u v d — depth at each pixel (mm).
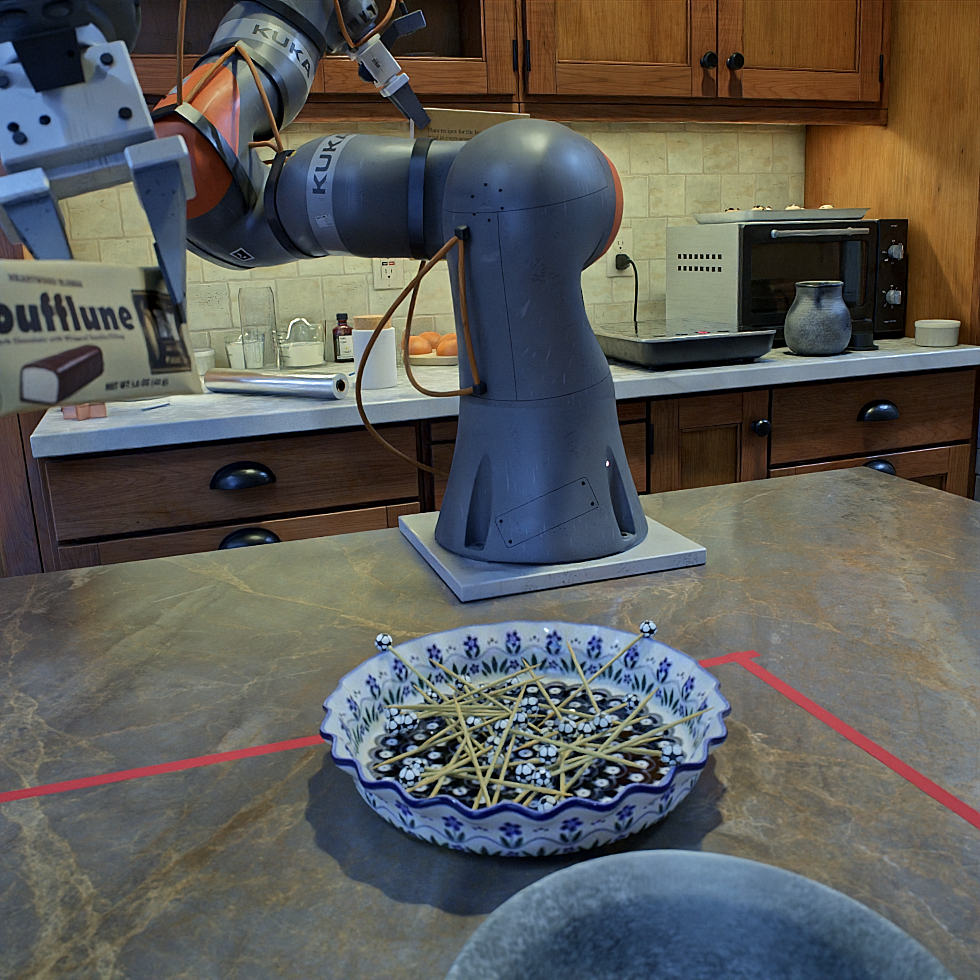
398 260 2135
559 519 986
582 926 410
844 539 1082
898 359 1864
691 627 859
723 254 2013
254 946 482
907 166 2094
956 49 1921
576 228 934
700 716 627
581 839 528
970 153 1925
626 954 415
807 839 550
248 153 1129
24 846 571
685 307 2185
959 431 1988
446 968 463
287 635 878
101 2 439
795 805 584
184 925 499
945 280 2033
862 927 387
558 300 944
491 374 984
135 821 595
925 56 2002
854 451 1908
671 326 1943
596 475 1003
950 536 1076
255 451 1520
